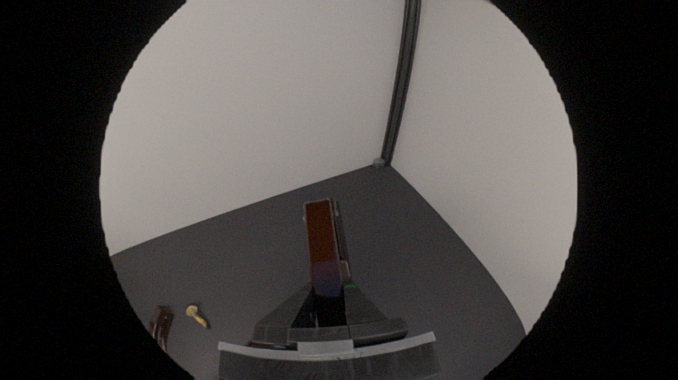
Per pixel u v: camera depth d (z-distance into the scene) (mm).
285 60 345
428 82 433
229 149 412
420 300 377
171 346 214
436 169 512
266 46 307
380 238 490
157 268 361
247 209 532
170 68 229
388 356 62
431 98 446
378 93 505
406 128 566
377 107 536
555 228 215
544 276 232
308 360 64
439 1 276
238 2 214
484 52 265
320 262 163
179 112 297
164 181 360
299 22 300
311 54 360
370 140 610
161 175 347
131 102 204
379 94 509
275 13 266
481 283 391
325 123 495
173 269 374
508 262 348
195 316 291
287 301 117
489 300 354
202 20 202
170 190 382
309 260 165
